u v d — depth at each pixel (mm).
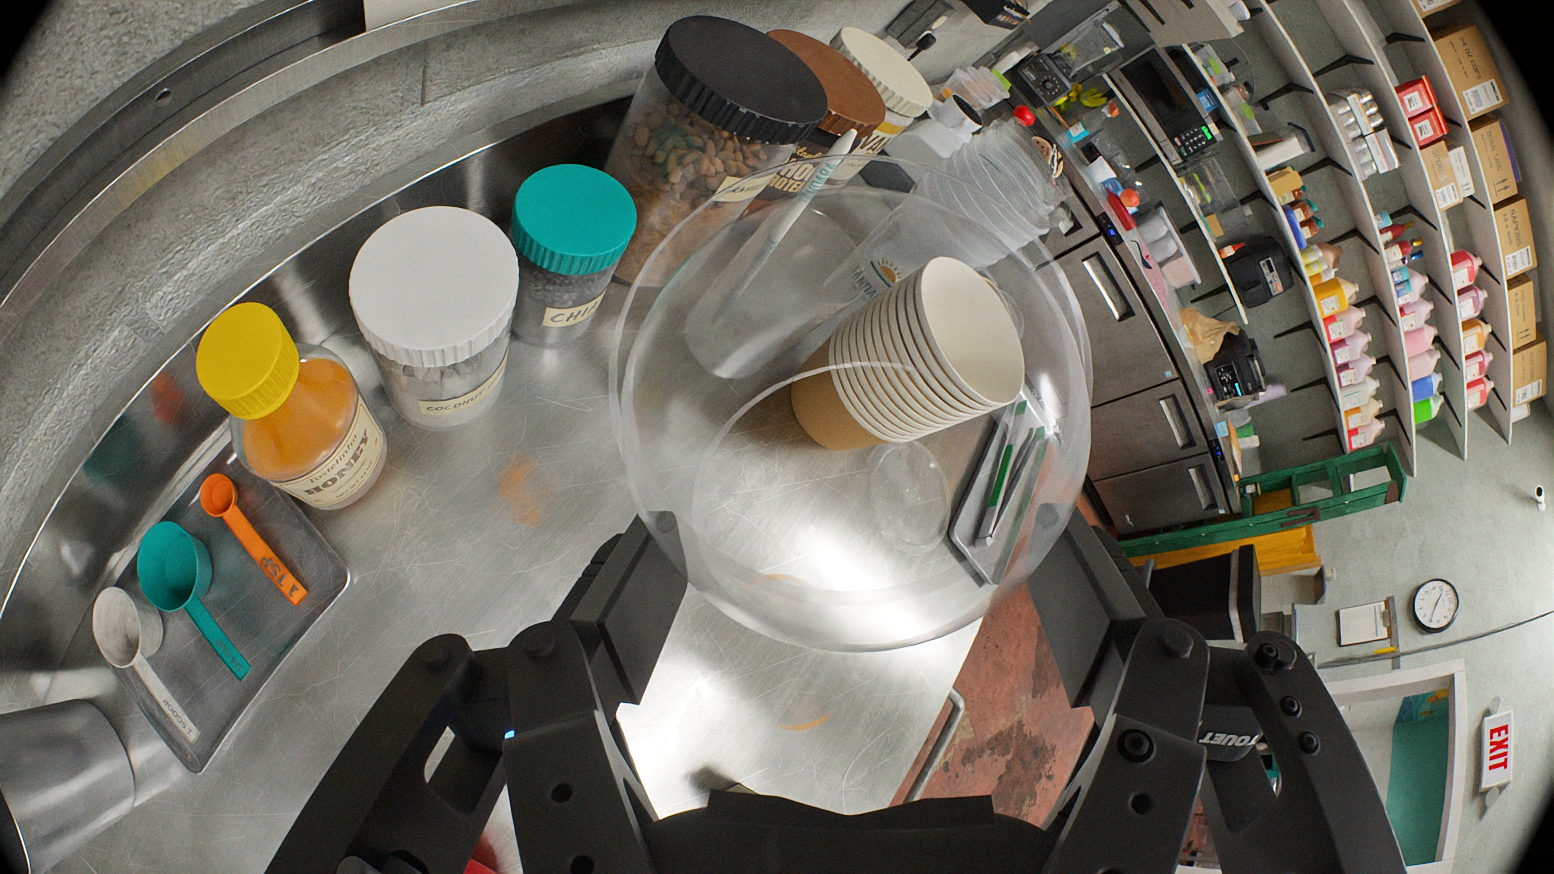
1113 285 1748
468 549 288
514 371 328
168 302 134
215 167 113
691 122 305
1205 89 1171
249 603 200
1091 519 2541
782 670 380
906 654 447
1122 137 1792
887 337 325
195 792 136
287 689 202
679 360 398
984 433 589
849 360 360
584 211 255
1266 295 1565
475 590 284
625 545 95
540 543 313
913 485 501
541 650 67
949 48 902
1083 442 2334
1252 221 1591
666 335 397
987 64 1218
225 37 61
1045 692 1990
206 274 151
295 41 91
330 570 236
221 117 74
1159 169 1777
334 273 219
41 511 67
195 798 134
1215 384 1957
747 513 397
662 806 305
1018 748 1821
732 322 434
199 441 188
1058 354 2110
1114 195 1592
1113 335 1868
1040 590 92
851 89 342
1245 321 1700
